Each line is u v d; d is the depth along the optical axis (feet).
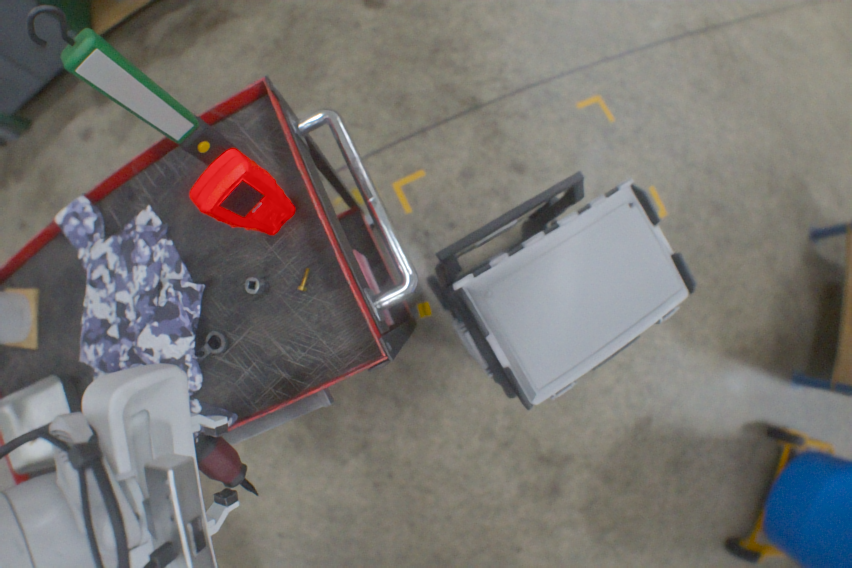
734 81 4.725
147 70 4.720
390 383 4.240
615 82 4.673
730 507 4.014
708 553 3.935
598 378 4.244
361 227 3.963
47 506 0.413
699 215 4.470
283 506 4.056
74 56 0.646
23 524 0.358
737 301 4.342
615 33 4.773
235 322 1.513
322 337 1.508
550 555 3.988
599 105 4.628
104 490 0.424
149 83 0.904
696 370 4.245
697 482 4.072
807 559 2.757
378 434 4.173
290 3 4.818
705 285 4.366
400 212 4.454
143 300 1.413
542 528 4.034
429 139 4.556
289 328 1.512
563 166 4.525
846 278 3.664
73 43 0.641
